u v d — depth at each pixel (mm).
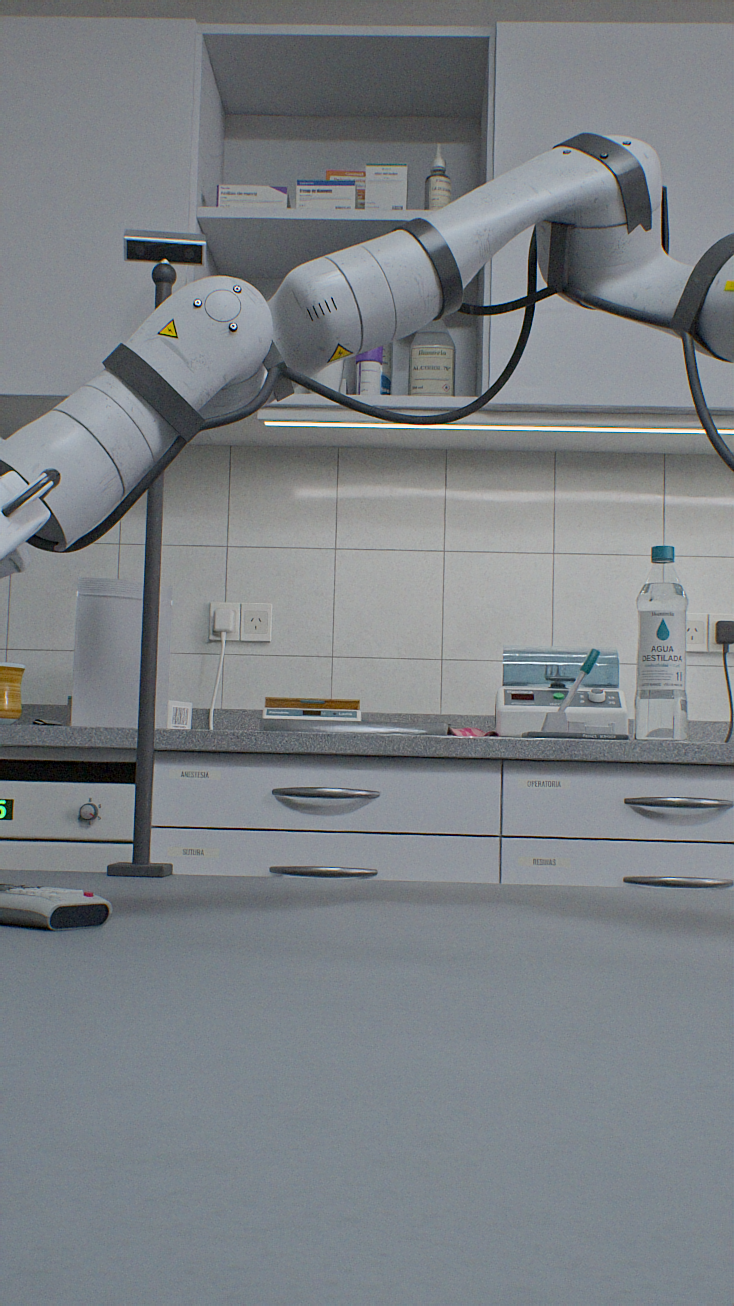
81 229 2444
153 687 1591
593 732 2155
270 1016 639
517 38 2451
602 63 2443
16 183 2455
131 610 2176
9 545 817
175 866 2096
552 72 2444
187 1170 382
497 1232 335
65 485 896
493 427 2442
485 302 2433
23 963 800
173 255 1633
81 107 2463
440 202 2470
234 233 2533
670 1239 334
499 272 2416
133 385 922
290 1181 374
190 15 2819
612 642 2678
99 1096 468
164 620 2216
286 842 2094
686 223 2414
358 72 2608
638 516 2698
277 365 963
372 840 2091
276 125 2781
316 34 2483
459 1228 338
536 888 1536
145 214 2443
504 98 2442
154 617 1596
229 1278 300
